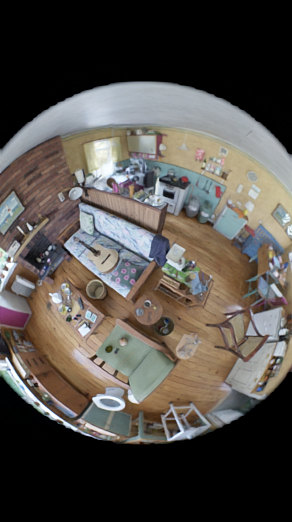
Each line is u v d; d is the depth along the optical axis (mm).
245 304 1636
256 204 1403
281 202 803
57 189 1136
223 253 2179
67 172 1082
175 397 889
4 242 684
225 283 1860
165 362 727
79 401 518
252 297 1688
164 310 1665
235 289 1796
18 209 716
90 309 1228
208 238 2353
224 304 1674
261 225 1584
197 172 1821
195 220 2613
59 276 1863
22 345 794
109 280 1438
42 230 1285
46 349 1157
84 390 873
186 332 1495
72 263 2000
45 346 1183
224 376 974
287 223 909
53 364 1030
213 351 1293
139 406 790
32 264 1396
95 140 1106
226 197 1853
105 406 571
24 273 1428
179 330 1515
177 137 1294
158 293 1790
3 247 687
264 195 1096
